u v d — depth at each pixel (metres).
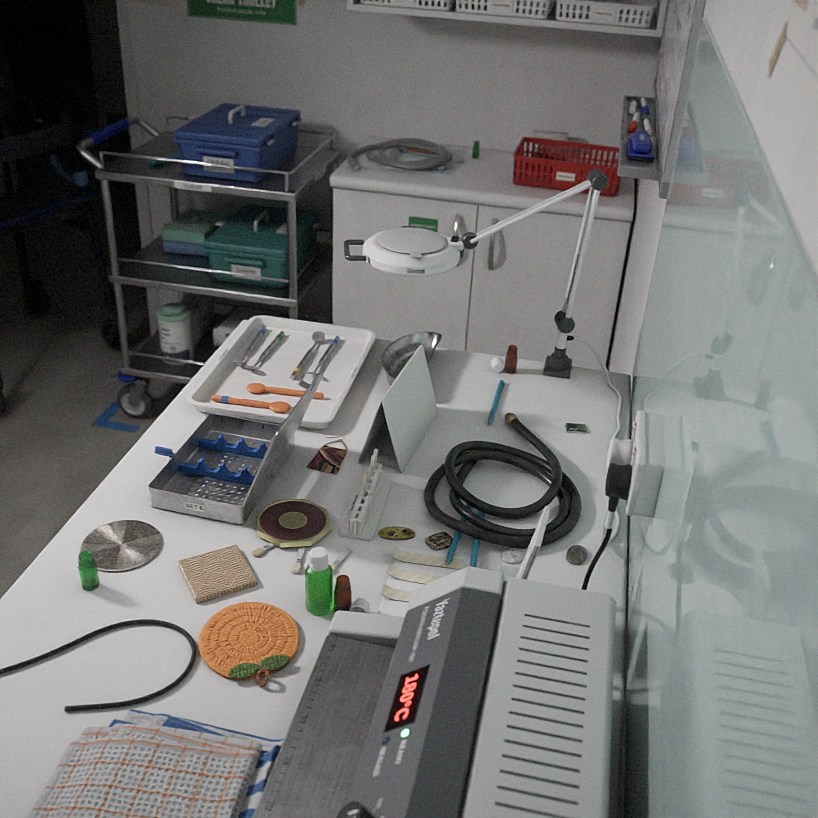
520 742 0.778
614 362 2.456
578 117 2.795
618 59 2.689
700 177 1.069
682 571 0.767
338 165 2.927
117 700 0.981
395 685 0.870
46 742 0.931
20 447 2.914
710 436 0.732
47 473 2.803
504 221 1.503
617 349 2.406
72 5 8.870
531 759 0.764
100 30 5.680
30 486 2.743
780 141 0.659
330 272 3.233
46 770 0.903
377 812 0.737
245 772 0.882
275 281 2.741
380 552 1.210
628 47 2.667
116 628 1.070
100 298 3.877
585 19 2.379
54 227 4.548
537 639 0.881
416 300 2.738
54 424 3.037
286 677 1.020
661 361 1.195
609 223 2.500
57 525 2.595
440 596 0.956
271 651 1.043
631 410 1.640
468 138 2.897
